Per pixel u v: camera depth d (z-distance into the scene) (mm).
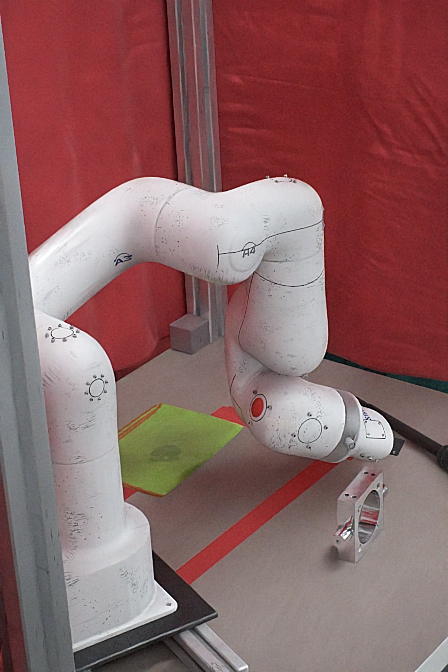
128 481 1731
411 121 1777
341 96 1826
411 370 1923
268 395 1579
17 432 899
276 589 1540
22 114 1717
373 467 1738
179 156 1940
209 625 1493
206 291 2003
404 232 1843
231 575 1565
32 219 1771
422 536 1611
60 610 957
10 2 1661
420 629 1471
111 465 1390
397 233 1848
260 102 1907
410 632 1468
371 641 1459
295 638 1468
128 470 1751
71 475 1372
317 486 1708
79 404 1340
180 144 1931
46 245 1460
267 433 1575
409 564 1567
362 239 1880
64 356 1333
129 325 1960
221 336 2051
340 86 1822
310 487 1706
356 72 1795
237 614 1506
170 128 1936
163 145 1939
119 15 1814
